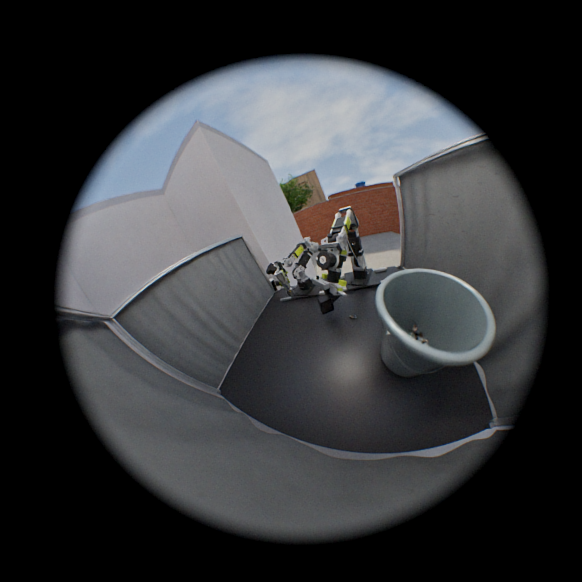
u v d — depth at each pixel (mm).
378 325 433
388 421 167
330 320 574
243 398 374
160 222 660
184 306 399
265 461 86
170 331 318
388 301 284
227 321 629
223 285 632
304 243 696
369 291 616
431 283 213
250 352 598
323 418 247
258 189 1041
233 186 682
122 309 128
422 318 278
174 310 348
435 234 265
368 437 156
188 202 712
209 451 56
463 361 58
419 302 268
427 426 96
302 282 803
